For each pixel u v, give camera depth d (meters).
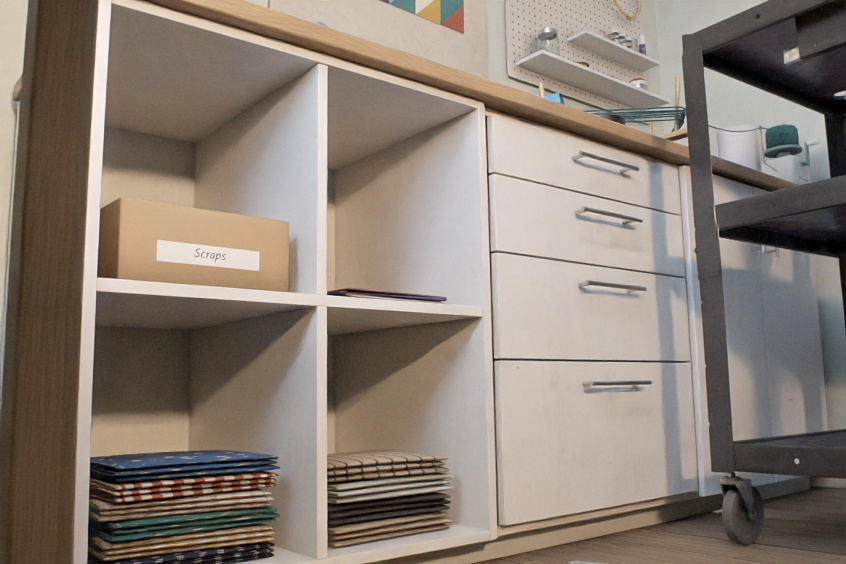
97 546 1.045
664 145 1.818
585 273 1.621
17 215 0.560
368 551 1.198
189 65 1.256
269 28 1.173
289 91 1.330
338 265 1.820
